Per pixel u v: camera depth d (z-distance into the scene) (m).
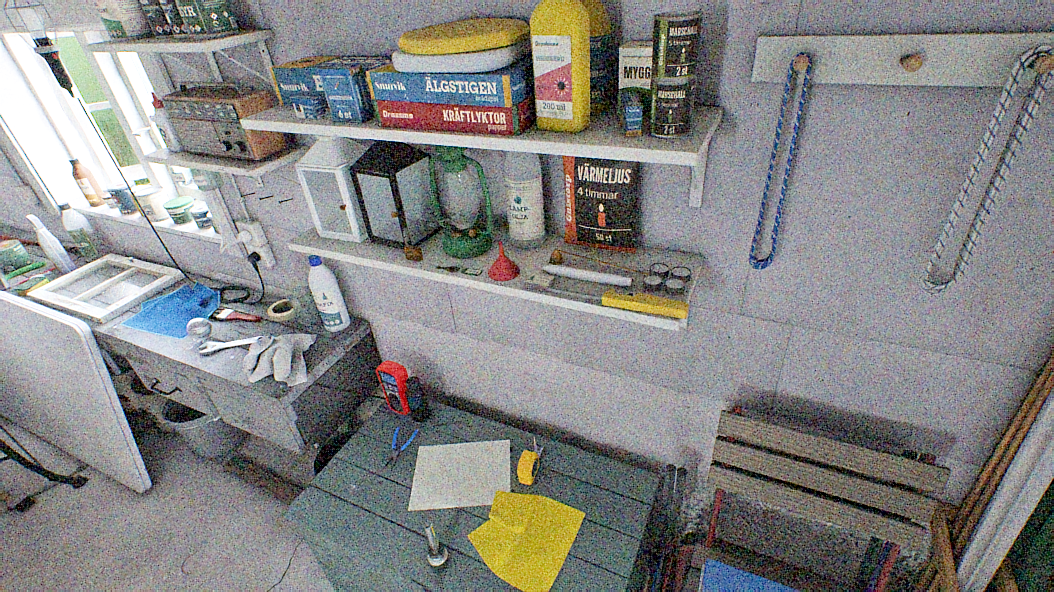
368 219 1.231
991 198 0.772
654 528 1.720
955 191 0.846
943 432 1.083
